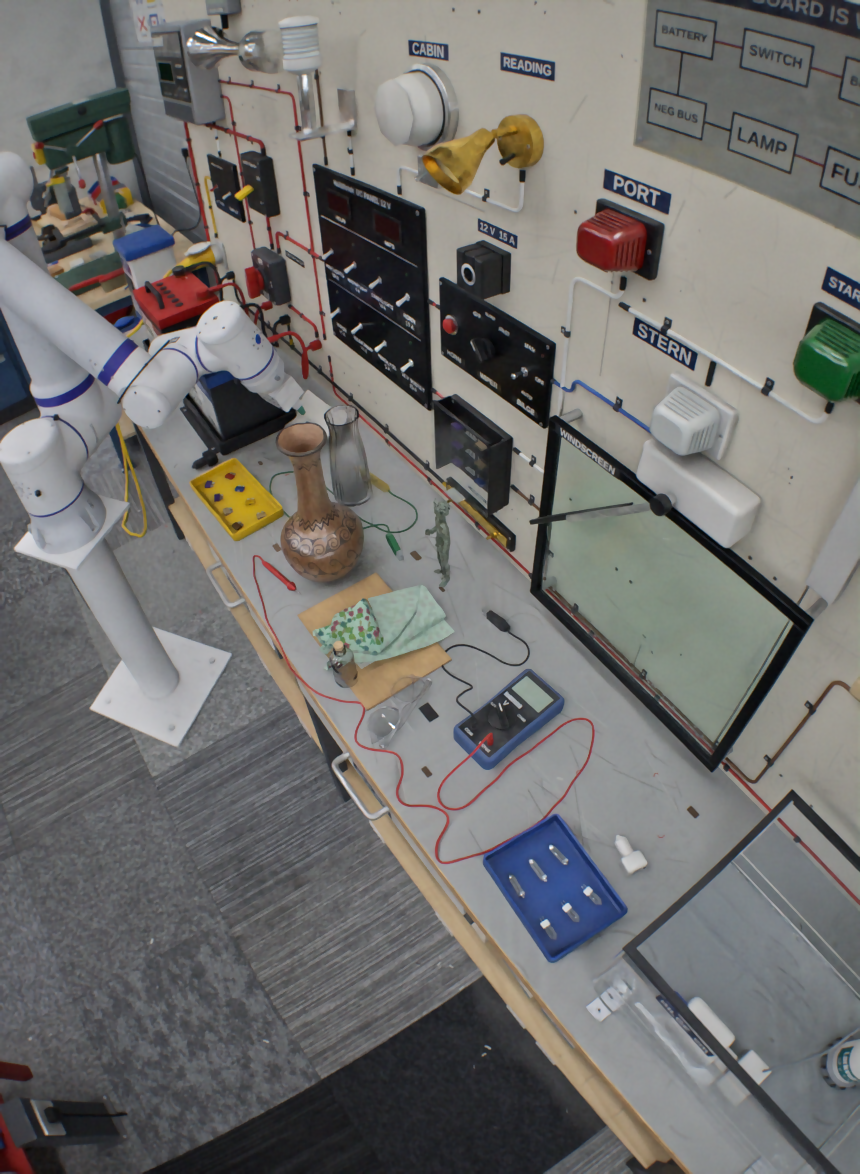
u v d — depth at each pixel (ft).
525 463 3.622
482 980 5.143
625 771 3.372
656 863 3.048
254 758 6.543
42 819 6.081
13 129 9.093
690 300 2.205
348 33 2.897
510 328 3.106
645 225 2.139
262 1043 4.809
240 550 4.446
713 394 2.321
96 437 5.055
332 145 3.604
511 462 3.726
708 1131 2.210
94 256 8.523
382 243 3.655
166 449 5.179
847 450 1.946
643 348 2.516
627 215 2.179
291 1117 4.407
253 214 5.086
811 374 1.731
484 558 4.326
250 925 5.479
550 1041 4.309
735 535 2.384
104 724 6.797
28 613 7.797
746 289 1.984
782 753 2.858
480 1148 4.228
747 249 1.899
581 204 2.382
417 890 5.677
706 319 2.189
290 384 4.622
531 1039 4.797
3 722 6.801
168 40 4.157
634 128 1.986
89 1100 4.358
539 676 3.638
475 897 2.999
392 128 2.705
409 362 4.047
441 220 3.160
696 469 2.445
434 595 4.151
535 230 2.668
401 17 2.539
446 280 3.357
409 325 3.865
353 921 5.507
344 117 3.316
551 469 3.164
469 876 3.066
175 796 6.280
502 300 3.099
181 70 4.238
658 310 2.353
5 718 6.834
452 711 3.644
